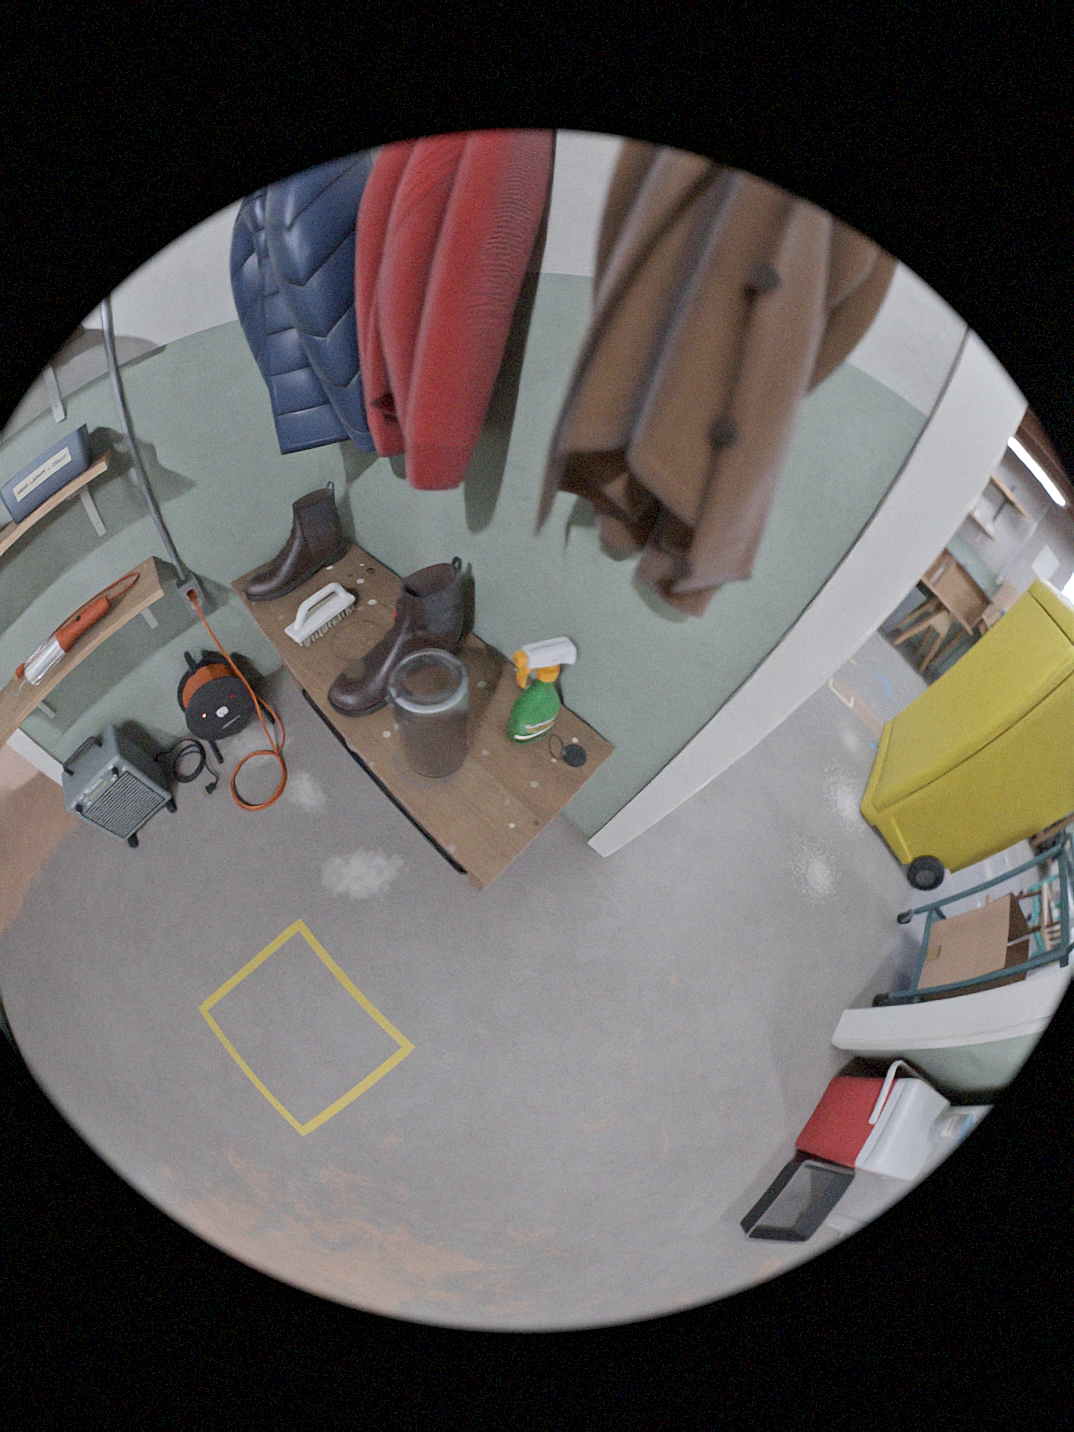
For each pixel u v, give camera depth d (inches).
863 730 60.37
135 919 26.76
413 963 32.53
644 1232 16.01
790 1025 31.48
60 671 16.02
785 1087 26.78
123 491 17.35
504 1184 20.42
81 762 23.57
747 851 43.66
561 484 13.26
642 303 5.13
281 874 34.48
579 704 28.64
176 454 19.62
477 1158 22.07
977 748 28.14
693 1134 24.26
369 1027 28.31
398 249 6.29
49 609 16.07
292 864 35.30
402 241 5.97
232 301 11.89
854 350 5.00
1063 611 13.15
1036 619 19.86
